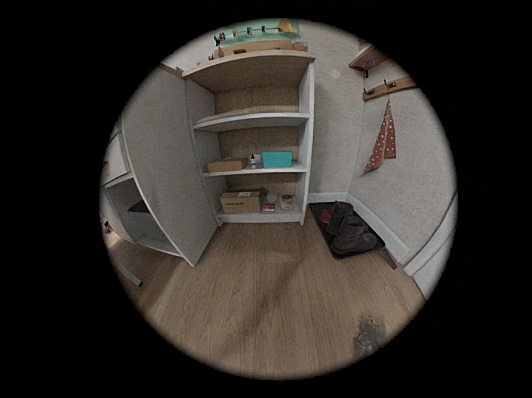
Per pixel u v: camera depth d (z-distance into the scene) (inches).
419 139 9.02
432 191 8.17
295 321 9.32
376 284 11.41
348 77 16.41
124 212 10.90
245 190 25.18
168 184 11.55
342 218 19.92
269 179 29.51
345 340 6.15
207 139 19.08
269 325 8.96
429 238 8.17
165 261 14.68
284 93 18.96
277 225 25.99
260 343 6.96
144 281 9.55
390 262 13.46
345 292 11.72
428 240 8.29
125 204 11.25
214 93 17.46
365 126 21.59
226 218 26.24
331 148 26.39
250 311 10.40
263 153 18.48
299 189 26.24
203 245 18.84
